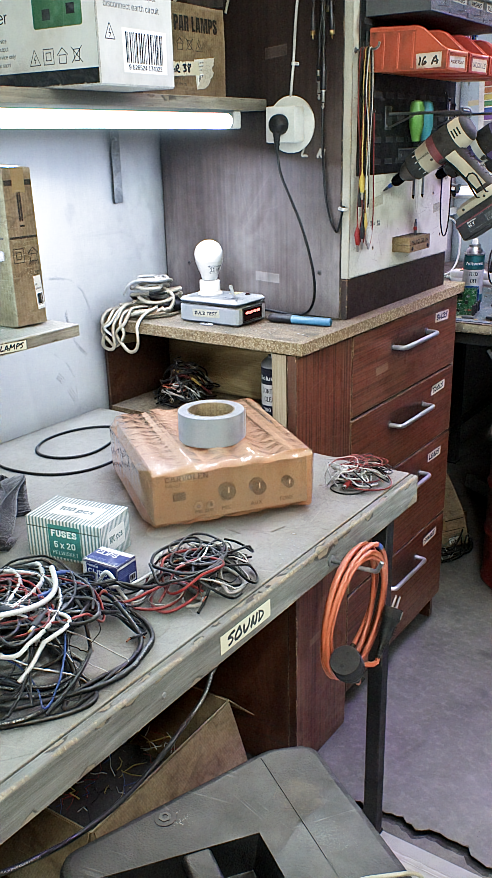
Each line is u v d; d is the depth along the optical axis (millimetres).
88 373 1833
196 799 981
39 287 1256
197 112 1622
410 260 1946
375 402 1893
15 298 1223
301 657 1811
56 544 1183
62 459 1570
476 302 2349
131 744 1859
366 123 1654
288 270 1788
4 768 793
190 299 1741
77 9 1174
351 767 1919
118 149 1774
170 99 1464
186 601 1051
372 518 1334
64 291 1734
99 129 1736
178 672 959
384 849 906
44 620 919
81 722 858
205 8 1564
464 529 2831
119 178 1791
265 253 1808
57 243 1696
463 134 1598
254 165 1761
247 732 1951
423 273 2028
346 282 1719
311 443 1679
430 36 1523
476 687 2188
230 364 1931
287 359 1583
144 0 1233
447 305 2148
